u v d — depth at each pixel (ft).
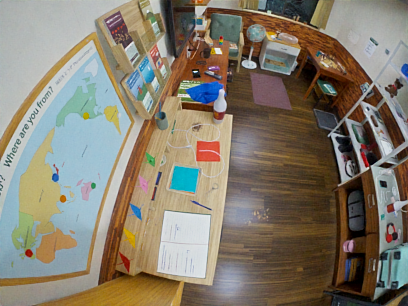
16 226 0.585
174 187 3.089
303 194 5.328
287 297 3.513
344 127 6.576
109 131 1.822
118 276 2.078
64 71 0.952
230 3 6.589
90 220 1.535
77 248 1.251
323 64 5.689
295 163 5.953
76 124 1.251
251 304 3.543
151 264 2.407
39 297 0.559
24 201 0.700
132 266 2.037
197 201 2.995
